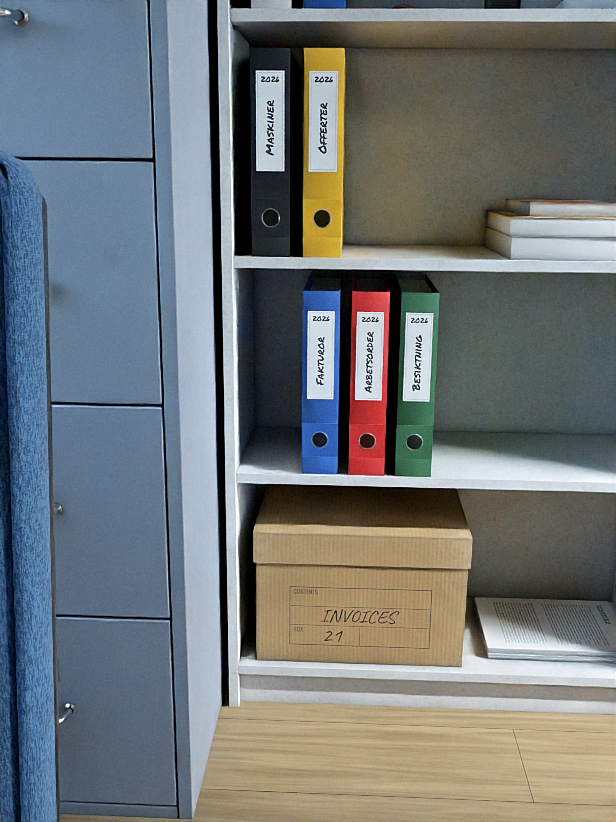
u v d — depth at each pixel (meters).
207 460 1.427
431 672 1.608
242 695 1.663
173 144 1.107
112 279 1.145
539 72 1.612
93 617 1.280
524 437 1.756
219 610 1.599
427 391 1.481
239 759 1.501
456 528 1.594
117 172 1.109
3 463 0.430
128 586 1.260
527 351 1.748
